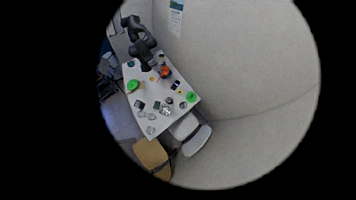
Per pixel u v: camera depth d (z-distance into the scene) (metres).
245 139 0.309
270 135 0.205
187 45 0.597
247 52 0.309
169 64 0.991
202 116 1.338
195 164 0.346
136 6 0.546
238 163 0.191
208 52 0.477
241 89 0.433
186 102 0.766
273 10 0.147
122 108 0.787
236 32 0.296
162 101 0.667
